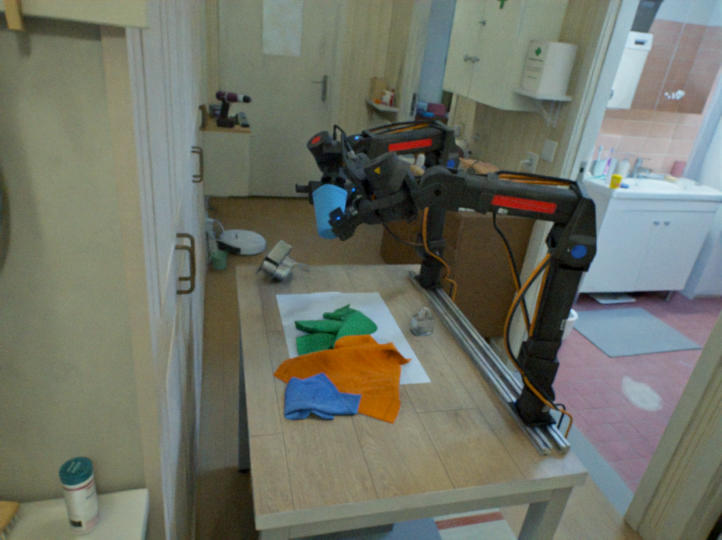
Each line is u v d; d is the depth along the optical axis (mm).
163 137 791
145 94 587
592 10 2008
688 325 3316
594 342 2974
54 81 493
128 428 689
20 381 621
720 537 1655
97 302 600
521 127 2476
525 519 1045
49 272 572
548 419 1017
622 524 1842
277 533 826
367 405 1027
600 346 2940
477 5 2452
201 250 2534
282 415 987
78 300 594
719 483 1549
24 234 548
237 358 2478
